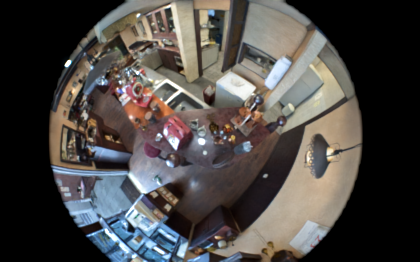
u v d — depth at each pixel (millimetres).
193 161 997
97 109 2529
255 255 285
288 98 1991
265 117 2229
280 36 478
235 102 1551
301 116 1473
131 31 1586
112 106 2470
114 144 1592
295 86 1537
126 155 1826
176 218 1417
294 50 501
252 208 1147
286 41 480
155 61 2434
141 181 1864
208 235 912
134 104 1205
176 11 539
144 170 1936
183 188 1848
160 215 803
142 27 1323
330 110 545
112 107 2457
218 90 1603
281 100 2256
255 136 1053
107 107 2485
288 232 321
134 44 2380
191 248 745
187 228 1298
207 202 1762
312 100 1167
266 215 794
